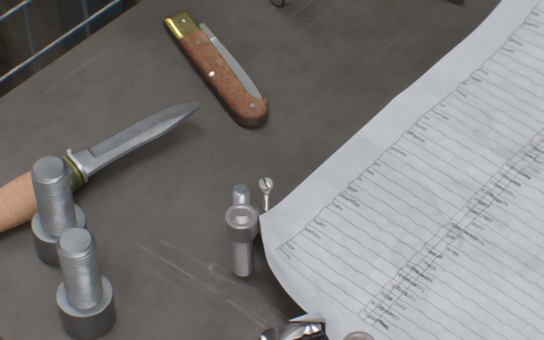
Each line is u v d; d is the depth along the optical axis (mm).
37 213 795
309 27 925
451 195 828
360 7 937
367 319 770
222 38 918
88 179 839
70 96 885
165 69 900
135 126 847
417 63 902
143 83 892
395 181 835
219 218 819
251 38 918
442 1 940
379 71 897
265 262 798
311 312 754
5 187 811
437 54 907
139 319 773
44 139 861
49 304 780
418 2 940
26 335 766
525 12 919
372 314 772
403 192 829
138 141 838
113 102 881
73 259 722
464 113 871
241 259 778
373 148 852
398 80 892
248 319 772
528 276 789
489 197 826
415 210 820
